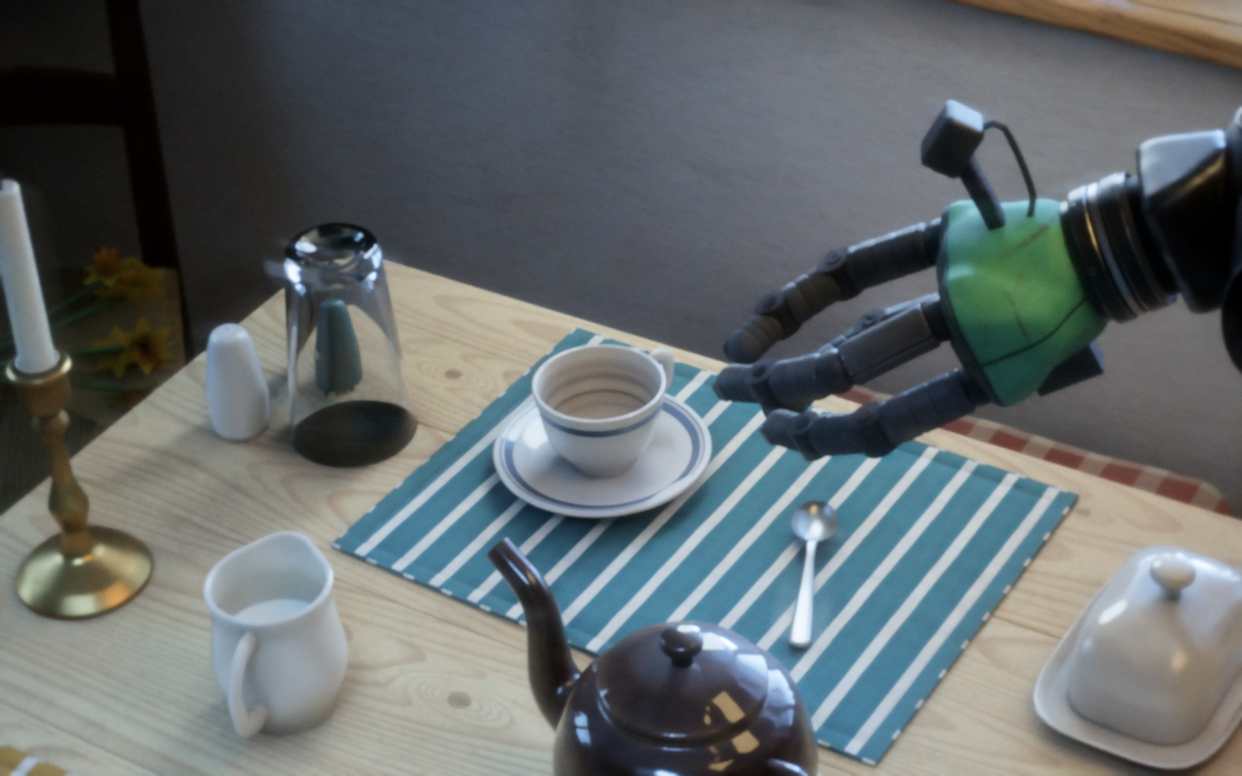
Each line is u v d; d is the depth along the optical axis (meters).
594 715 1.224
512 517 1.545
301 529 1.545
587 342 1.707
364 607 1.479
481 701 1.406
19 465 2.133
